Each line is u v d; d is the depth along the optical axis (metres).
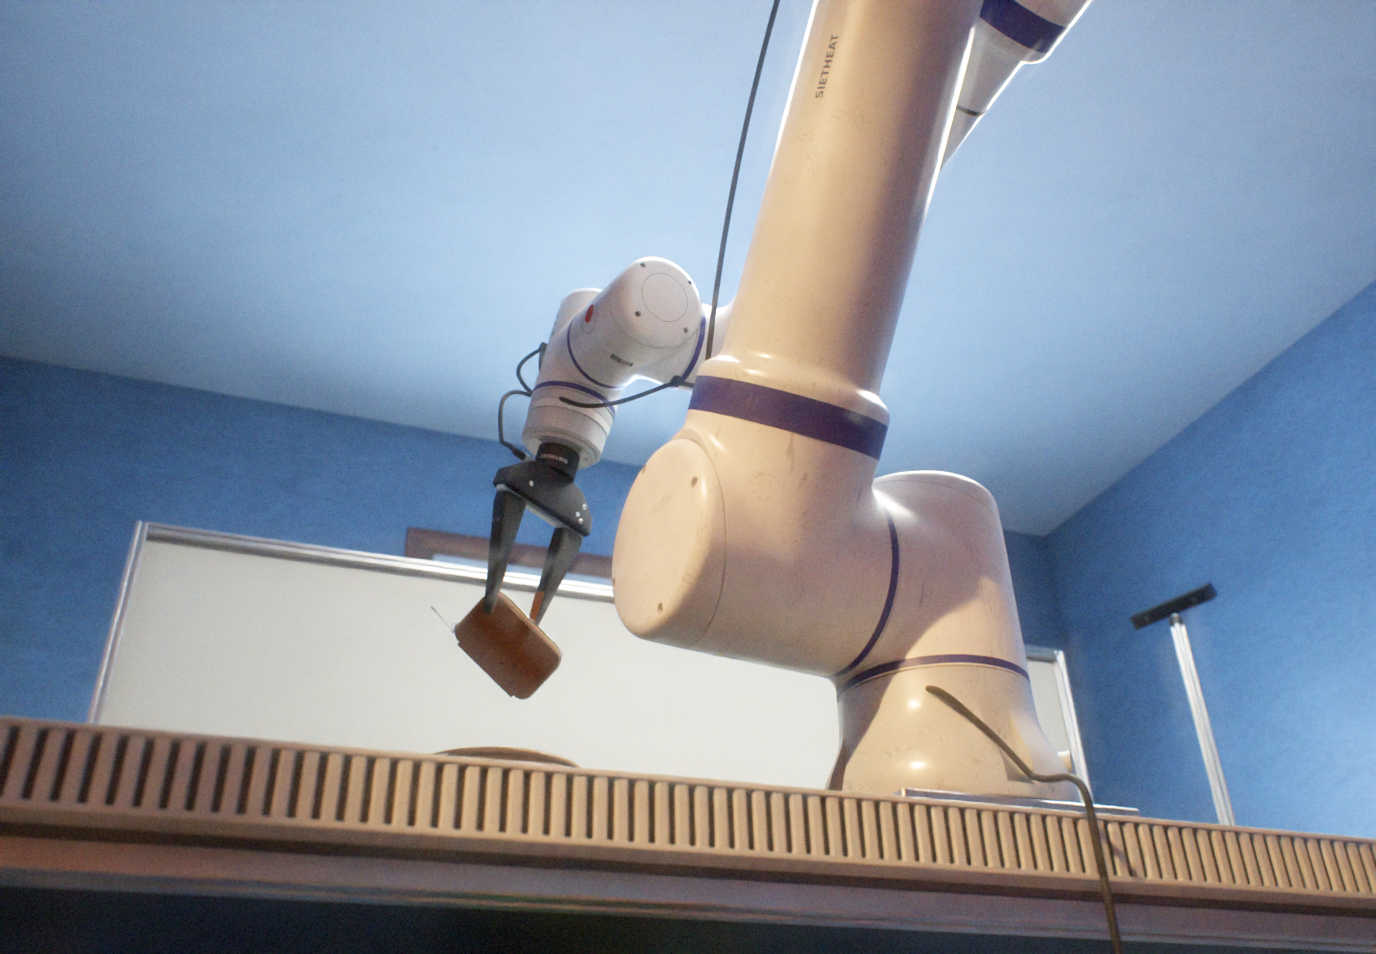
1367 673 2.810
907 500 0.963
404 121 2.459
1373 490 2.875
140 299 2.926
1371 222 2.790
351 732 1.960
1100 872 0.719
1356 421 2.954
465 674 2.081
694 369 1.271
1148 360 3.242
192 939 0.995
